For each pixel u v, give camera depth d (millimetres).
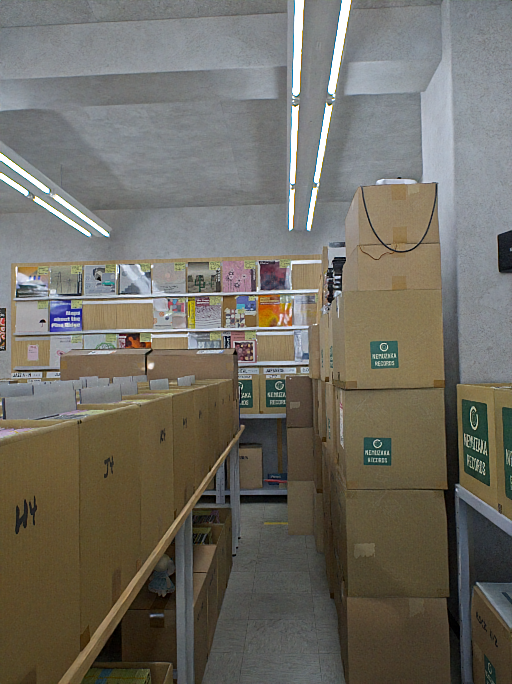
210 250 5478
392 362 1968
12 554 623
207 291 5402
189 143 3938
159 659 1934
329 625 2529
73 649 791
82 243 5551
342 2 1891
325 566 3269
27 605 657
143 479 1195
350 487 1970
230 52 2500
